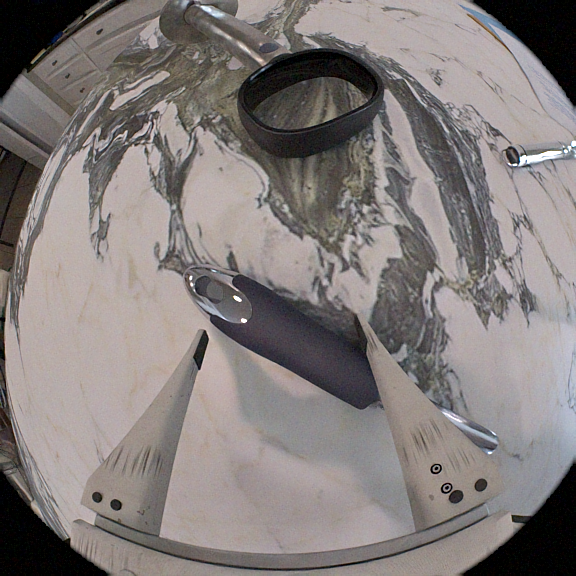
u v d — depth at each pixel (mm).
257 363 146
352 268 147
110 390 156
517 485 102
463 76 156
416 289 140
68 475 152
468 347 131
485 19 167
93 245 175
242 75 181
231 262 156
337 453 133
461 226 141
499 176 141
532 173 136
